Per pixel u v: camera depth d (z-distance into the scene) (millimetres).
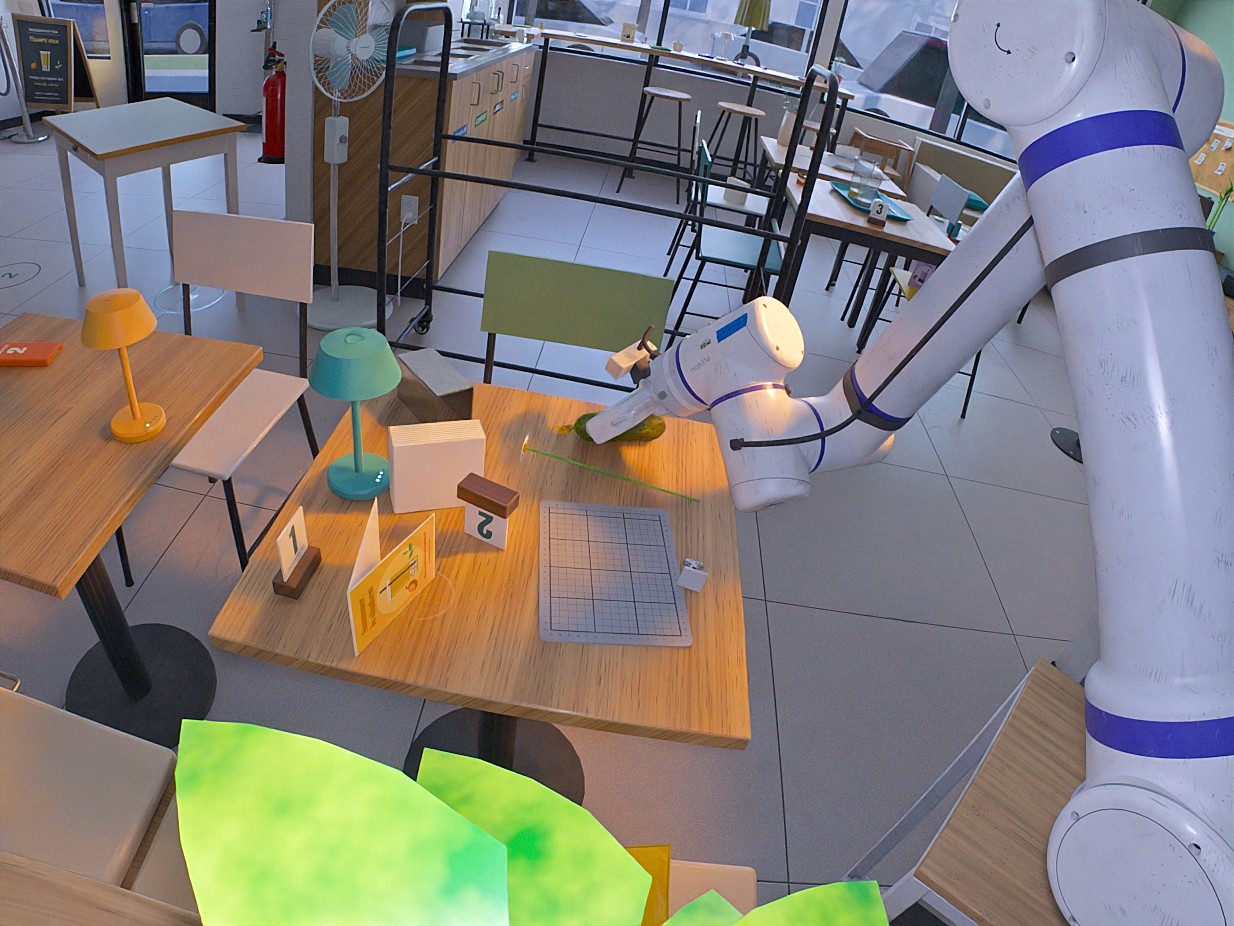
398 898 112
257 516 1867
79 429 923
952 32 465
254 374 1607
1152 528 402
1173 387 387
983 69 449
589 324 1541
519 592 849
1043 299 4917
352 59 2425
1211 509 378
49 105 4699
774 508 2290
